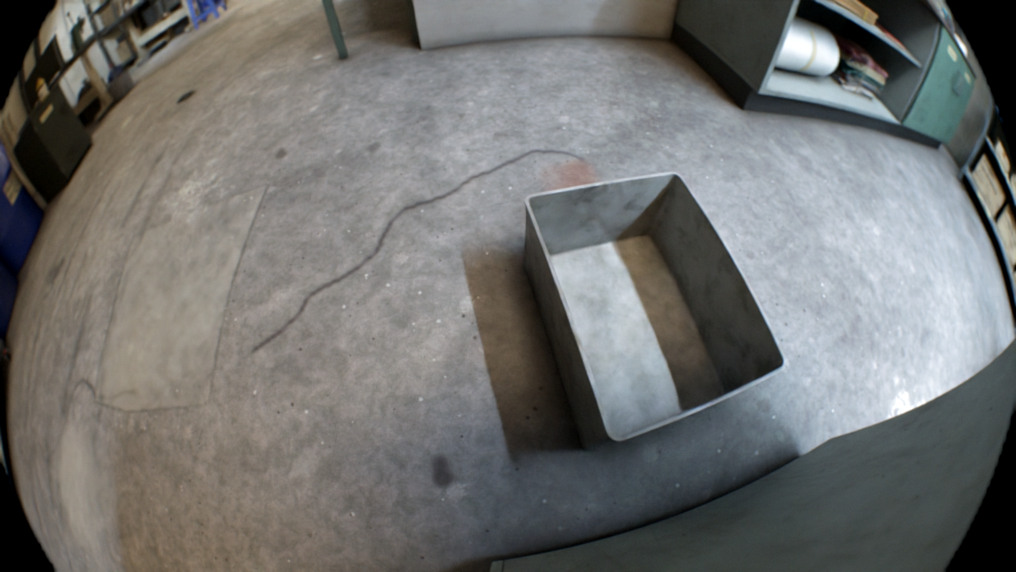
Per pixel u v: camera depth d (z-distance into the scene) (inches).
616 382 21.28
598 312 23.63
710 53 38.18
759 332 16.40
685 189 20.53
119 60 91.52
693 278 22.01
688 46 42.19
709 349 21.53
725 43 34.54
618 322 23.21
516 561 14.06
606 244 26.18
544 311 22.09
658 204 23.43
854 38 36.25
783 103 34.99
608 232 25.03
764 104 35.28
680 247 22.77
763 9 25.82
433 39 43.17
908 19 19.36
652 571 8.56
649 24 43.99
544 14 42.05
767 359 15.96
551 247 24.98
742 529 9.09
